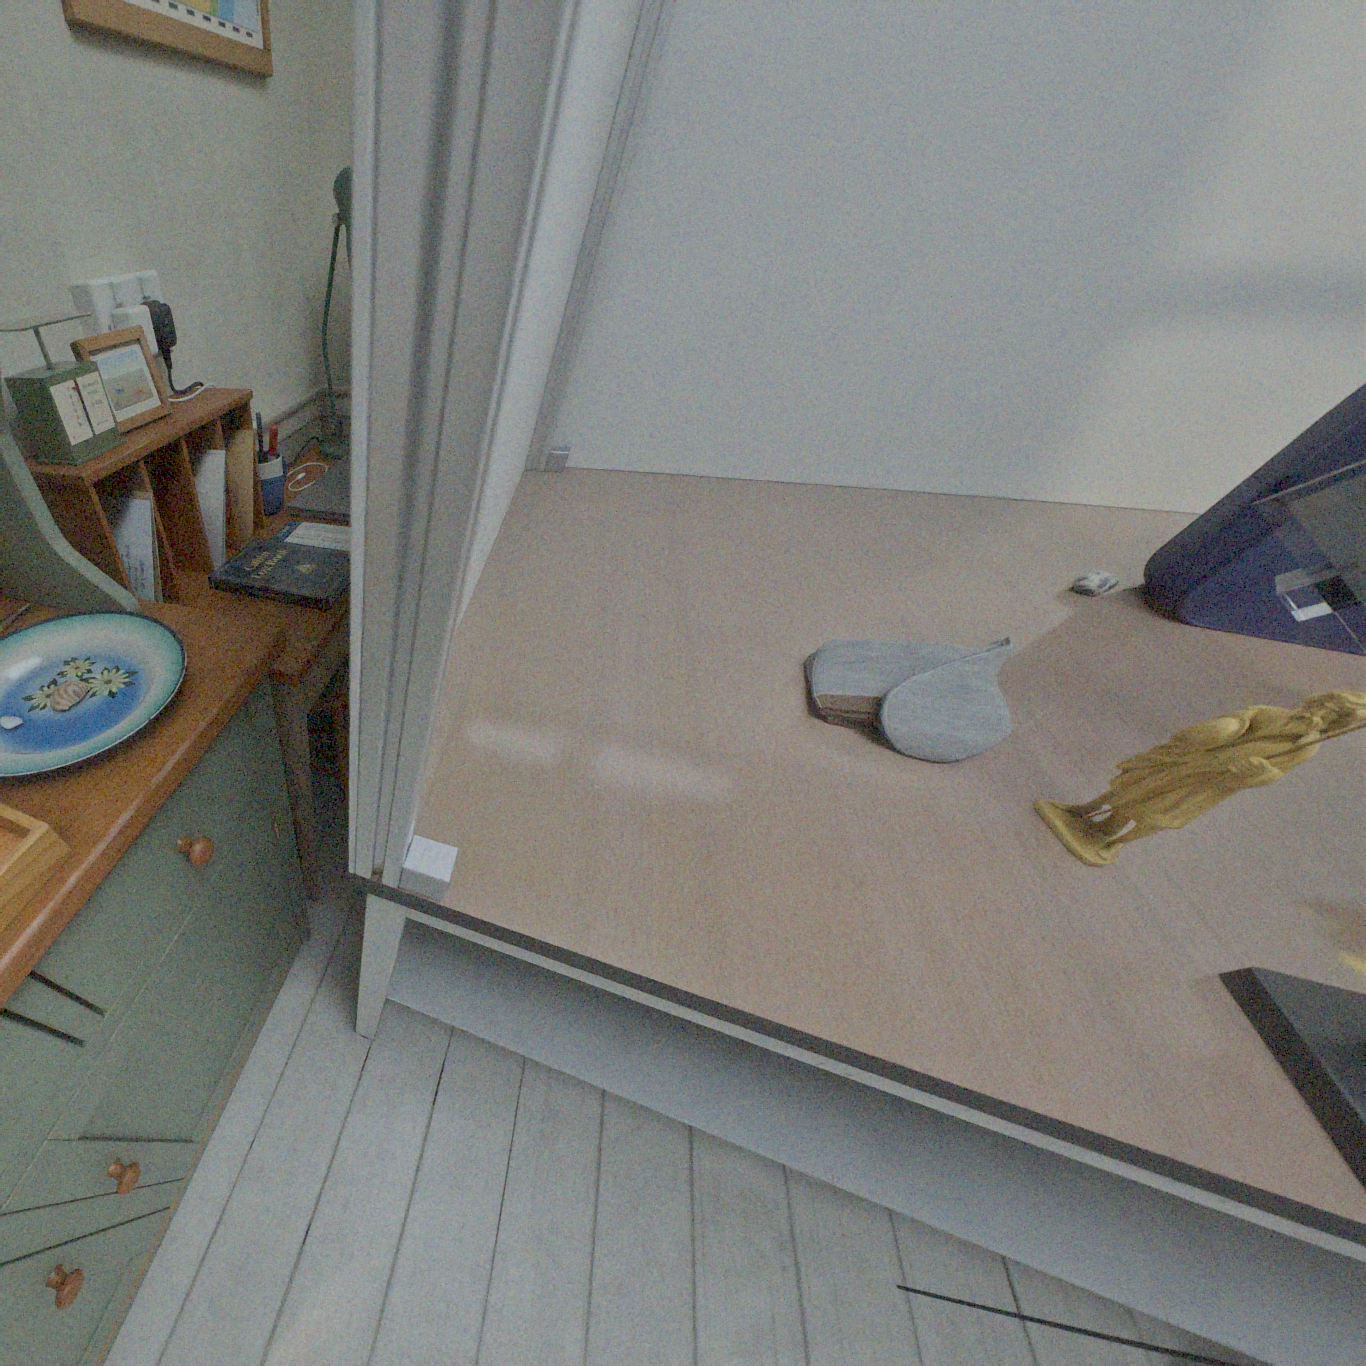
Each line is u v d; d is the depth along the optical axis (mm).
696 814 421
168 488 684
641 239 729
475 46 100
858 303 690
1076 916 342
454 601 192
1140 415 659
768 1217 782
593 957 349
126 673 438
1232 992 302
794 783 435
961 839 388
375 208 118
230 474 783
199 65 640
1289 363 585
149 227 644
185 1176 788
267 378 976
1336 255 526
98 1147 478
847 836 397
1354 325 550
